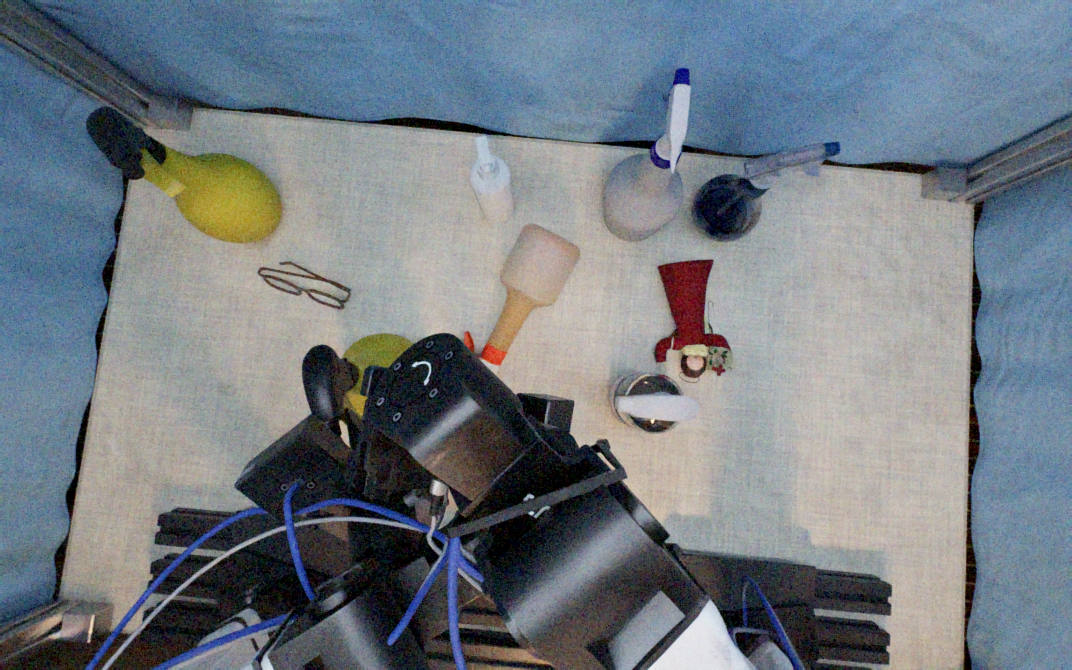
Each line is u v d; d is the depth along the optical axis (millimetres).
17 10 569
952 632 729
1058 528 618
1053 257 658
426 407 230
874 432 753
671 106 511
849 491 746
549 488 260
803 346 764
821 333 766
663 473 748
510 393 271
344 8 557
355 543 413
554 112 711
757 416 755
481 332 765
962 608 732
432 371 246
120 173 781
